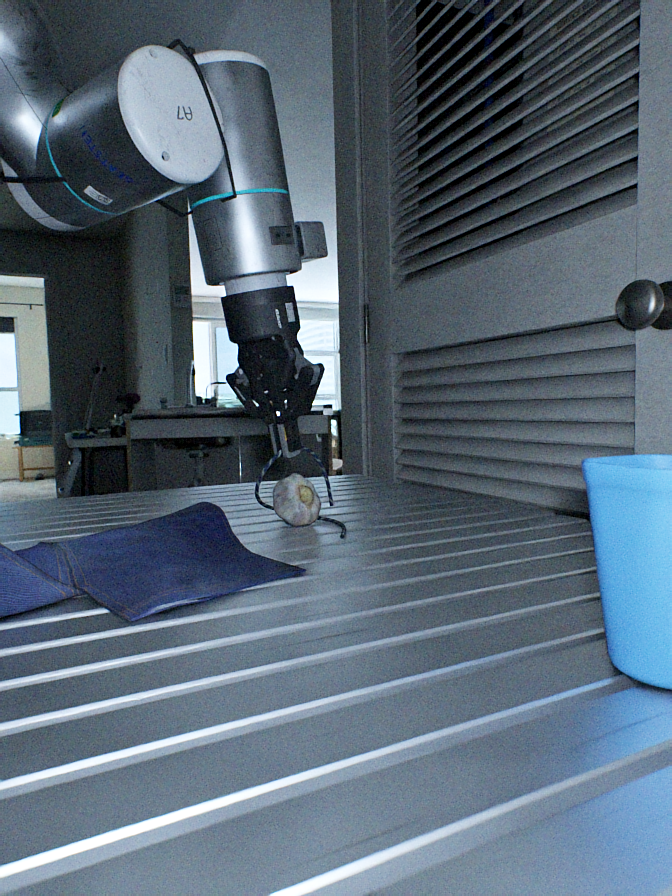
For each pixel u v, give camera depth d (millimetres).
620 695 261
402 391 1175
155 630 351
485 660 301
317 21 2682
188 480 2762
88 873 168
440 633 344
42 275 5085
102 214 556
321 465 676
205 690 275
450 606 379
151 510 772
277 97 3325
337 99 1313
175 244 3234
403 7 1307
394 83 1140
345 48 1240
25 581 389
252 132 533
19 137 511
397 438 1183
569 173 775
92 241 5234
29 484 7434
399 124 1108
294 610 379
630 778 216
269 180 547
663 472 244
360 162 1227
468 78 1389
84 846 180
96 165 488
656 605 256
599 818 185
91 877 167
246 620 364
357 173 1225
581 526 609
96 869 170
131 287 4684
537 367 835
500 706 254
